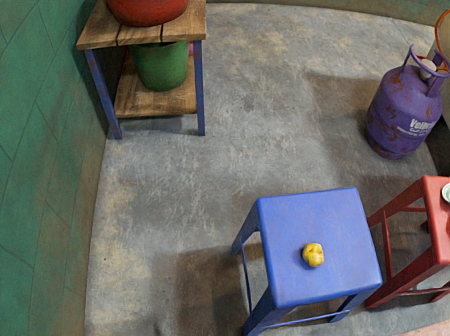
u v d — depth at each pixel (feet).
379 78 5.672
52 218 2.925
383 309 3.489
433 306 3.442
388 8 6.805
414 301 3.508
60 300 2.877
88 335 3.321
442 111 4.161
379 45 6.281
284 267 2.361
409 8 6.706
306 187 4.412
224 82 5.457
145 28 3.328
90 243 3.947
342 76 5.636
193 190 4.377
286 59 5.827
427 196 2.690
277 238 2.484
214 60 5.768
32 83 2.514
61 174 3.193
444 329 1.255
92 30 3.356
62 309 2.886
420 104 3.639
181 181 4.447
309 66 5.743
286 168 4.570
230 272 3.800
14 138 2.259
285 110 5.141
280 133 4.893
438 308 3.418
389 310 3.475
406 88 3.695
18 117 2.311
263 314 2.537
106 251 3.901
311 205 2.632
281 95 5.316
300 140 4.830
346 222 2.549
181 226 4.105
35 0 2.348
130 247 3.941
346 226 2.530
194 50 3.524
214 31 6.272
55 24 2.845
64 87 3.230
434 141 4.898
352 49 6.117
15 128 2.270
